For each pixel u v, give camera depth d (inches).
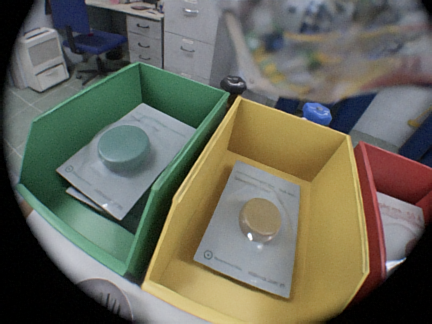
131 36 70.21
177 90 13.12
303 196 12.69
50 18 66.08
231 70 90.04
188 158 8.76
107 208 7.91
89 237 8.54
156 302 7.27
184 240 9.46
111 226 9.21
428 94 65.14
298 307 7.77
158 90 13.73
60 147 9.29
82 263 7.67
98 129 11.59
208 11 54.93
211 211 10.90
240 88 16.50
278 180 12.12
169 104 14.13
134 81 13.28
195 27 58.97
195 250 9.19
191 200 8.49
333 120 78.24
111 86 11.42
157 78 13.14
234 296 7.90
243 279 7.47
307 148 12.12
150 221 6.93
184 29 60.54
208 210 10.92
